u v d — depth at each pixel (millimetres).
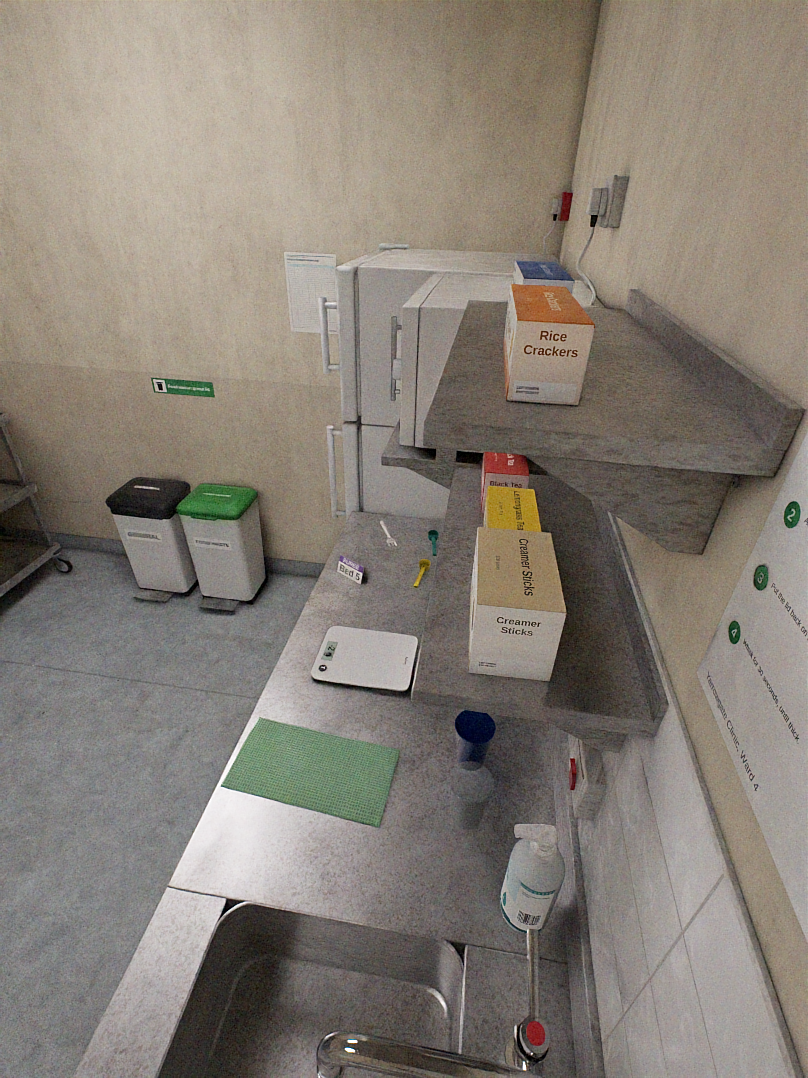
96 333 2369
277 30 1721
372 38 1696
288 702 1111
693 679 484
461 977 734
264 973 874
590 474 467
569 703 556
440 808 929
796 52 422
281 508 2725
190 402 2481
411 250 1817
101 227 2126
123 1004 695
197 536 2504
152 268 2181
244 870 835
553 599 542
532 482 985
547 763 1009
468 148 1810
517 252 1953
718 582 456
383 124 1810
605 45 1403
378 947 813
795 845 321
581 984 669
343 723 1071
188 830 1765
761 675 374
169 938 757
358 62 1733
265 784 952
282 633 2560
